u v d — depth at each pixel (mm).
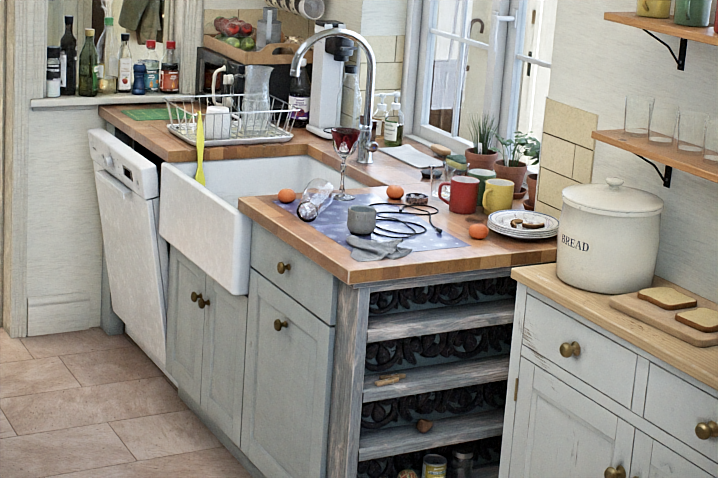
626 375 3009
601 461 3113
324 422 3524
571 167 3668
